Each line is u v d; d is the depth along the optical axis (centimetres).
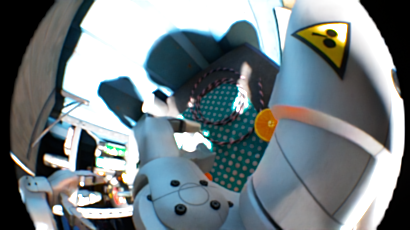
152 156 7.7
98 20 10.4
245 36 31.4
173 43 28.1
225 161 25.9
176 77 40.0
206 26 28.3
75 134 28.2
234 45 34.3
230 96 30.1
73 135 29.4
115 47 21.0
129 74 33.7
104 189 70.1
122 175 58.7
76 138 28.2
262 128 20.6
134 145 43.9
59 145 34.1
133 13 14.9
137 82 38.2
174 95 44.1
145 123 10.7
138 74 35.5
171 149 9.0
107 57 23.7
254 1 20.3
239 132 26.1
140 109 46.5
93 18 8.8
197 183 5.3
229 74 32.5
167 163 6.4
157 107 38.2
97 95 29.9
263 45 38.0
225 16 23.7
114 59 25.8
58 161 20.0
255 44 35.0
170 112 42.1
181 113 38.4
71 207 5.0
